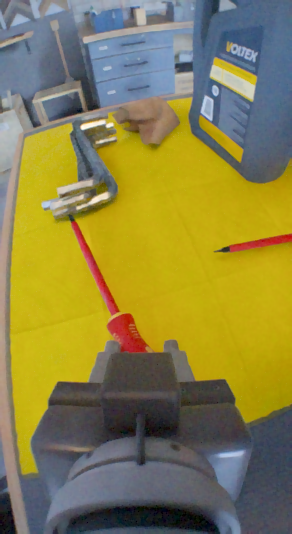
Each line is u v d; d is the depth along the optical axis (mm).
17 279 294
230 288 260
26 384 228
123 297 268
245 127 290
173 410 91
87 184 297
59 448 86
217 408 107
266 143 279
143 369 107
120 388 93
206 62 288
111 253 299
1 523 472
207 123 367
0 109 1787
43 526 156
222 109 316
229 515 57
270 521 143
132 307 261
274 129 259
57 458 85
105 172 346
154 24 1315
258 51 206
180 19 1323
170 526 52
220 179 349
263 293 253
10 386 227
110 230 317
